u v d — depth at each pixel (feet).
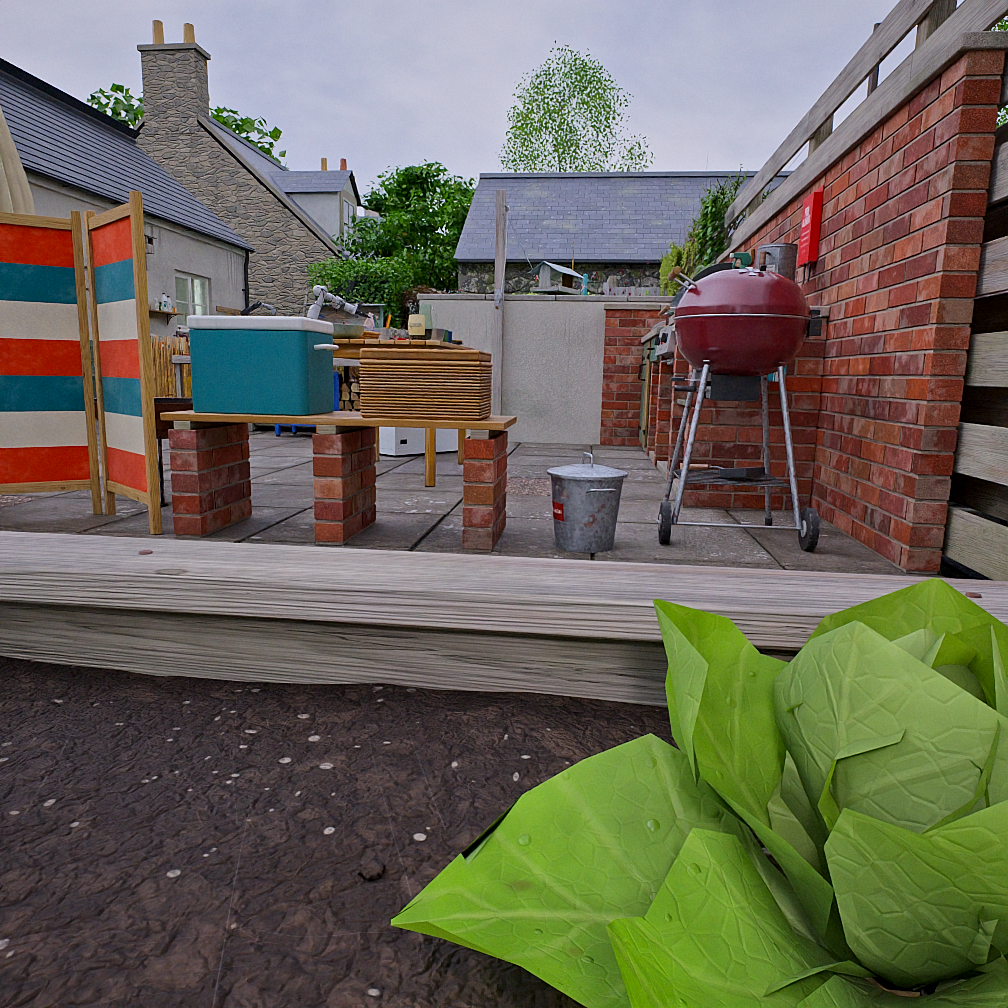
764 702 0.714
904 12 9.165
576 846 0.675
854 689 0.532
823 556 8.283
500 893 0.638
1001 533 6.577
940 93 7.241
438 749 1.017
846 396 9.622
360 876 0.763
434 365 7.956
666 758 0.711
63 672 1.258
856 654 0.531
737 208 19.694
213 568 1.177
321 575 1.150
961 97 6.812
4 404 9.031
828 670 0.557
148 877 0.751
